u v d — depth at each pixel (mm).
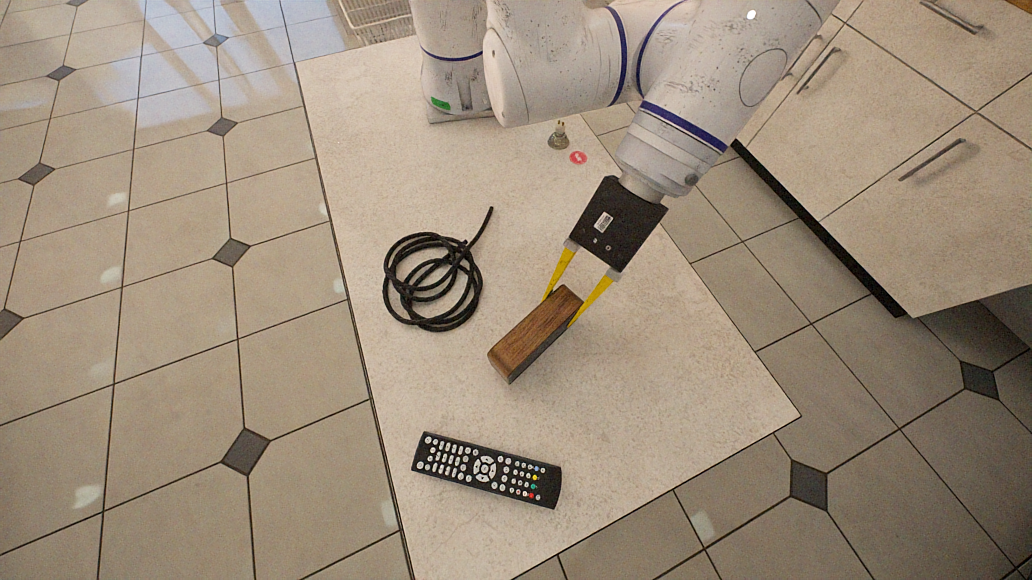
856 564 931
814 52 1132
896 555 941
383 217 645
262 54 1892
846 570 925
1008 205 870
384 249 614
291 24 2024
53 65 1831
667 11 322
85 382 1118
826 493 1005
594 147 731
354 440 1051
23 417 1071
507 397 505
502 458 451
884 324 1236
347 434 1059
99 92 1740
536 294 579
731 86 277
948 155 935
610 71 349
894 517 979
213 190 1471
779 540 953
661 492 455
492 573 416
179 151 1568
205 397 1102
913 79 945
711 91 281
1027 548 951
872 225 1158
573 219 648
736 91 279
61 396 1098
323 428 1065
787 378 1148
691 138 301
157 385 1116
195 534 944
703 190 1501
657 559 931
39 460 1019
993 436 1076
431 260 585
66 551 925
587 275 596
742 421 494
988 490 1011
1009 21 772
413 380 515
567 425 490
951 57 869
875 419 1094
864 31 1001
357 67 842
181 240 1360
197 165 1533
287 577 906
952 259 1004
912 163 1009
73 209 1420
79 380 1120
